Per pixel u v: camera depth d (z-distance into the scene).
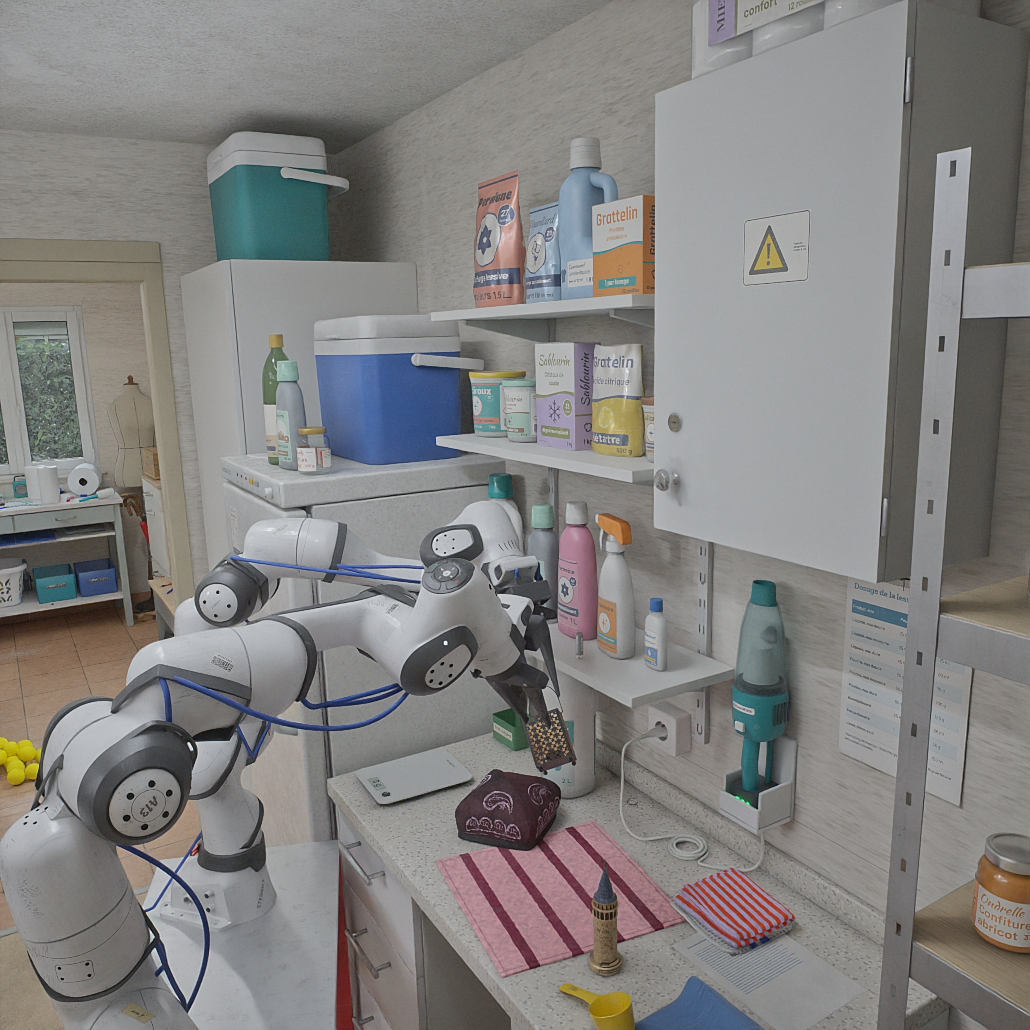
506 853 1.647
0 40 1.746
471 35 1.814
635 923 1.439
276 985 1.521
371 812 1.814
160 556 5.546
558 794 1.755
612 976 1.326
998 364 1.099
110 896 0.892
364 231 2.792
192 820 3.474
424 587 1.128
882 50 0.945
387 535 1.968
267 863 1.886
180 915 1.704
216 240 2.602
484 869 1.599
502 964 1.352
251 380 2.318
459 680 2.129
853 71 0.979
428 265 2.441
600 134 1.731
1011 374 1.101
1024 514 1.110
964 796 1.233
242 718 0.966
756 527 1.197
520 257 1.789
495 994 1.331
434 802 1.847
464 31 1.789
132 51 1.842
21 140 2.462
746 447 1.194
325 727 0.993
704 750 1.702
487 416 1.898
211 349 2.462
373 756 2.040
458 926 1.451
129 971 0.916
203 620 1.594
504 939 1.409
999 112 1.020
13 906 0.859
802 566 1.434
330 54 1.907
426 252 2.441
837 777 1.427
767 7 1.071
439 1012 1.729
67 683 4.951
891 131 0.949
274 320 2.324
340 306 2.410
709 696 1.666
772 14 1.066
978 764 1.208
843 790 1.419
